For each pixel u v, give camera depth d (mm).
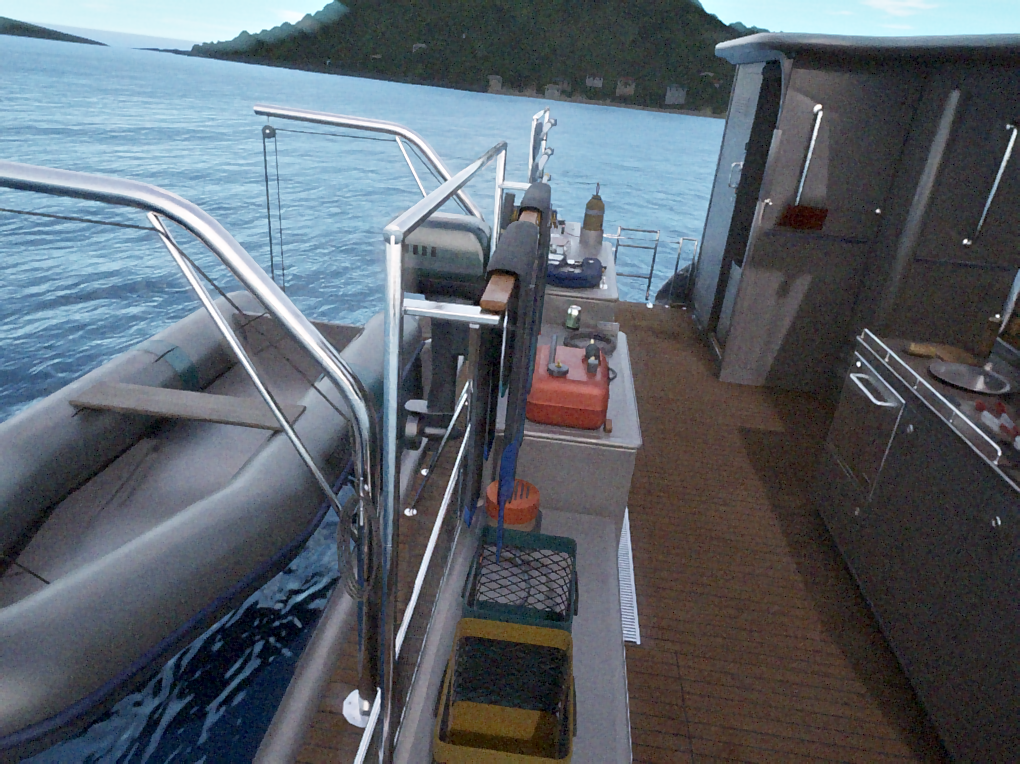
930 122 3756
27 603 1909
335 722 2082
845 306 4423
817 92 3952
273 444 2908
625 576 2887
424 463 3455
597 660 1757
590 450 2284
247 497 2533
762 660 2448
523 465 2336
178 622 2121
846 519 2908
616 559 2136
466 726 1545
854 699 2328
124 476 3146
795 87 3953
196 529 2313
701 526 3157
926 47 3332
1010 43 2965
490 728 1546
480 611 1462
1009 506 1933
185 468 3239
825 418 4334
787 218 4154
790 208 4121
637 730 2142
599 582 2027
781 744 2143
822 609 2717
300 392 4057
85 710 1838
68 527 2770
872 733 2211
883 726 2240
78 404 3085
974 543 2063
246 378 4169
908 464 2475
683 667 2387
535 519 2235
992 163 3654
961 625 2080
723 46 4860
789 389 4691
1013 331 5297
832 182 4135
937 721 2146
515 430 1163
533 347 1672
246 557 2385
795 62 3898
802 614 2681
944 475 2251
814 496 3267
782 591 2794
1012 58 3229
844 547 2897
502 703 1562
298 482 2733
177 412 3064
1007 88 3512
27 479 2712
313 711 2133
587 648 1791
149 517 2873
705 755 2085
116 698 1979
